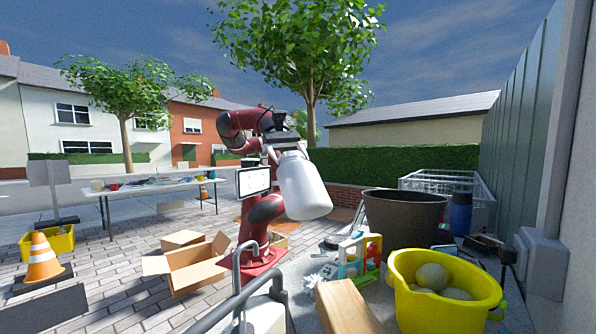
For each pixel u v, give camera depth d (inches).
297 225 104.50
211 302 50.83
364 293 20.50
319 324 16.82
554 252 12.75
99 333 42.18
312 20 150.74
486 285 14.46
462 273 16.68
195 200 160.68
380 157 125.36
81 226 104.29
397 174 119.31
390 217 24.38
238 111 23.74
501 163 38.55
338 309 15.09
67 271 61.43
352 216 117.30
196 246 65.24
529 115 23.79
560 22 17.36
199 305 49.81
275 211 33.03
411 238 23.86
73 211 131.62
